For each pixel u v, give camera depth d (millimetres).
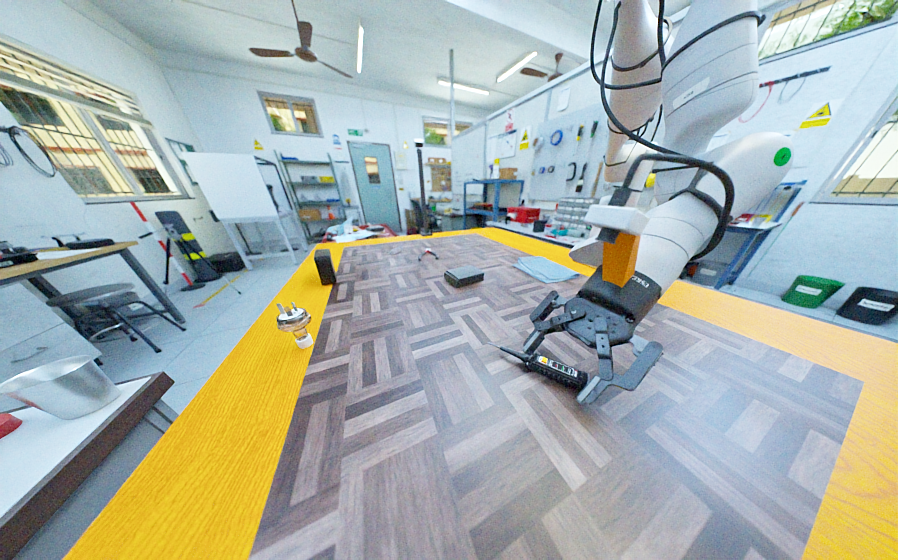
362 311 419
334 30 2627
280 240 4474
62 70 1923
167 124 2850
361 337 345
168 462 189
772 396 243
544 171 1971
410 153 4930
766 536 146
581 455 191
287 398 246
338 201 4344
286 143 3915
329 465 185
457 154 3424
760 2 1970
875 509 158
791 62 1899
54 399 301
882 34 1572
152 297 2135
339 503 163
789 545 142
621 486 171
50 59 1785
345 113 4117
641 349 208
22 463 271
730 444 198
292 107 3811
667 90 243
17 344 968
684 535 146
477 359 299
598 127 1485
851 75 1693
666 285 222
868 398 241
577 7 2320
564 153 1755
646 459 188
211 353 1475
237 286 2504
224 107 3414
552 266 619
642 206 1367
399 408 233
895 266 1696
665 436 205
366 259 731
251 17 2419
